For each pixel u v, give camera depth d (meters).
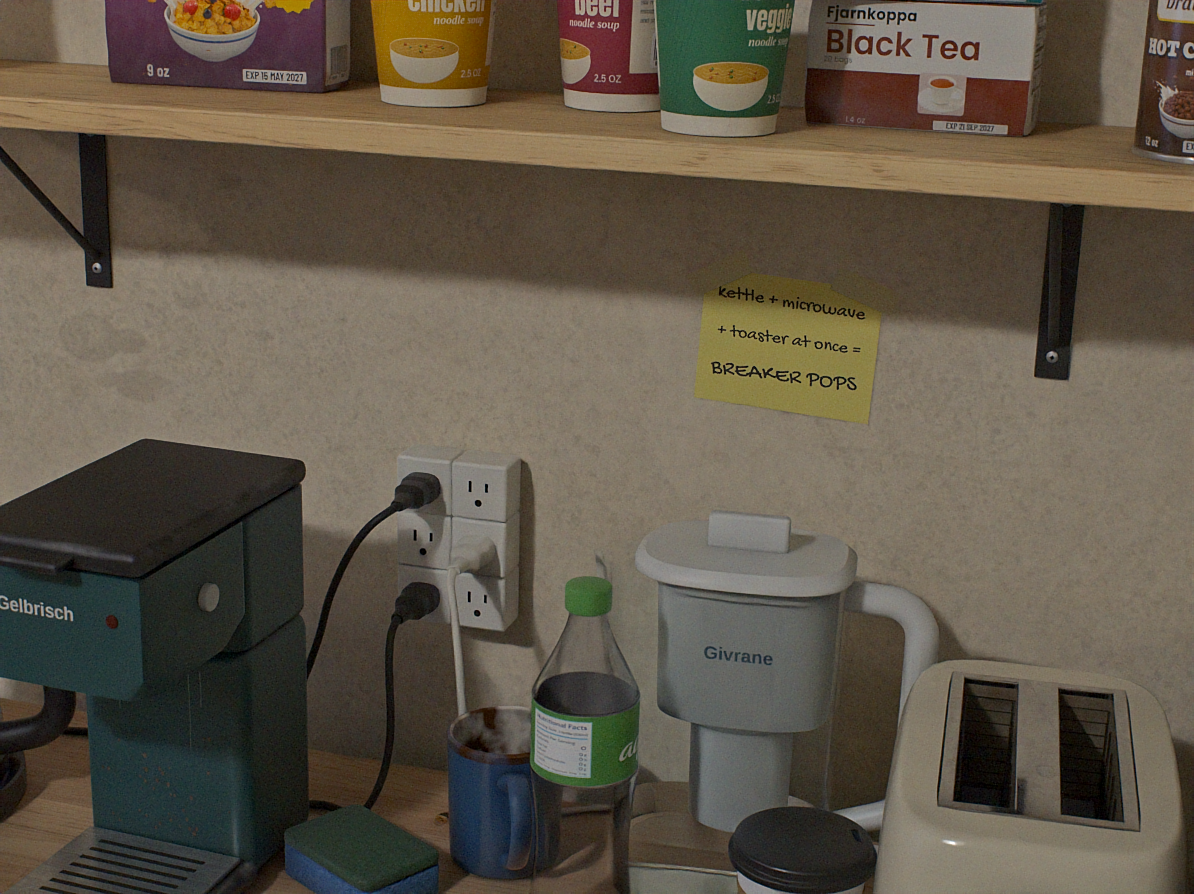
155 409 1.480
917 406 1.302
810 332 1.309
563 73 1.223
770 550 1.198
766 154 1.072
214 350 1.450
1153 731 1.091
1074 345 1.259
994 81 1.135
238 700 1.219
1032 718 1.102
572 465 1.389
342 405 1.431
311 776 1.422
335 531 1.462
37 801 1.373
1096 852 0.954
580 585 1.138
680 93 1.104
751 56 1.089
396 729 1.495
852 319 1.297
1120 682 1.158
